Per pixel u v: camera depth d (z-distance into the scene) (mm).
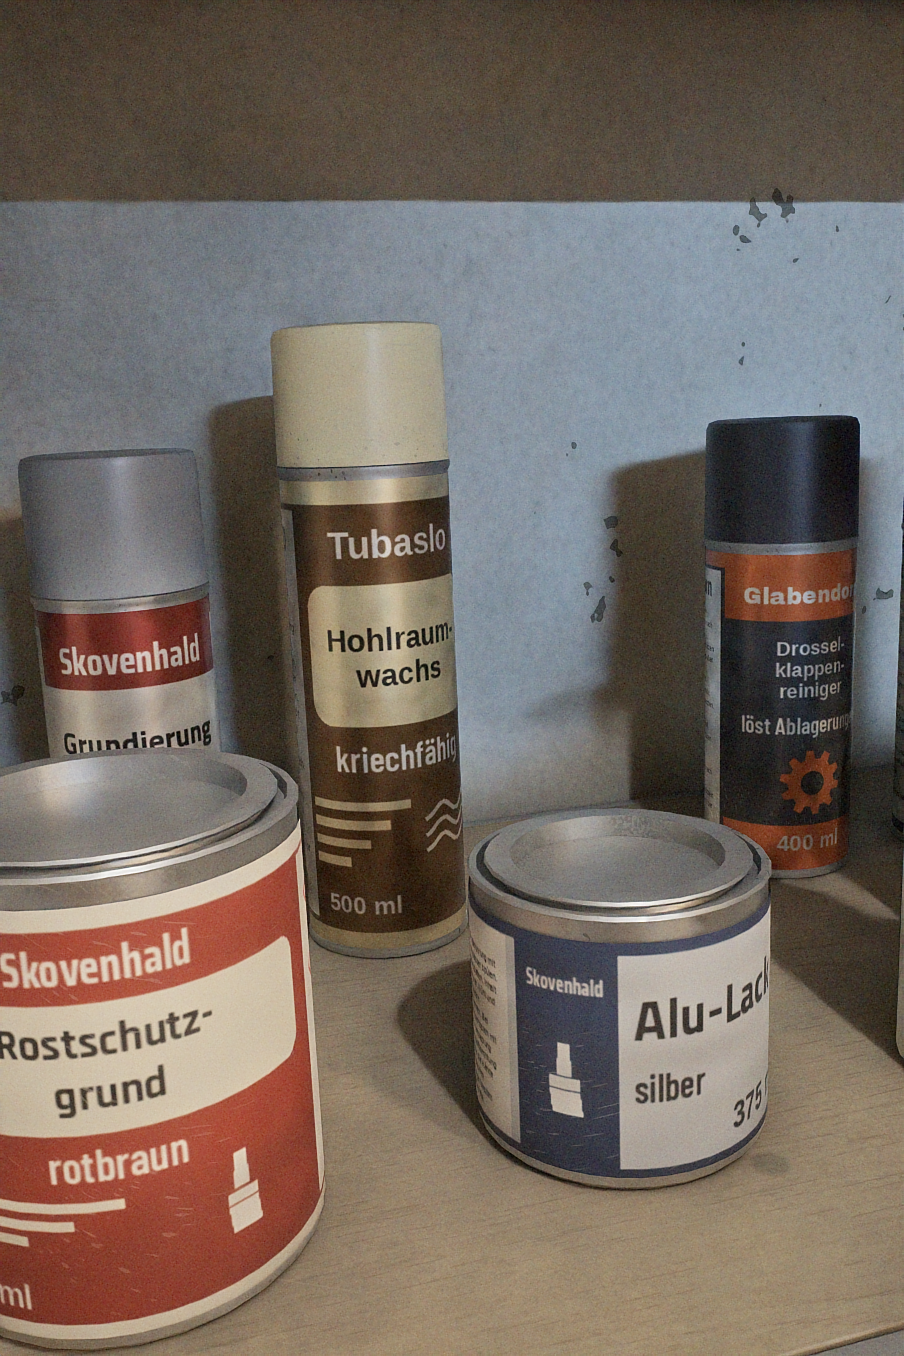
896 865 558
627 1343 285
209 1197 288
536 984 332
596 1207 333
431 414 456
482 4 567
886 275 651
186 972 275
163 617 450
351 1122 377
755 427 512
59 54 523
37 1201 278
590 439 623
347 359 438
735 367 637
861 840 590
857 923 500
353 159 565
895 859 565
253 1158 295
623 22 587
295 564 466
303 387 445
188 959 275
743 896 330
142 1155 278
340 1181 349
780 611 523
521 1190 341
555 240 598
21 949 264
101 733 452
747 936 334
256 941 289
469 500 611
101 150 535
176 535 450
